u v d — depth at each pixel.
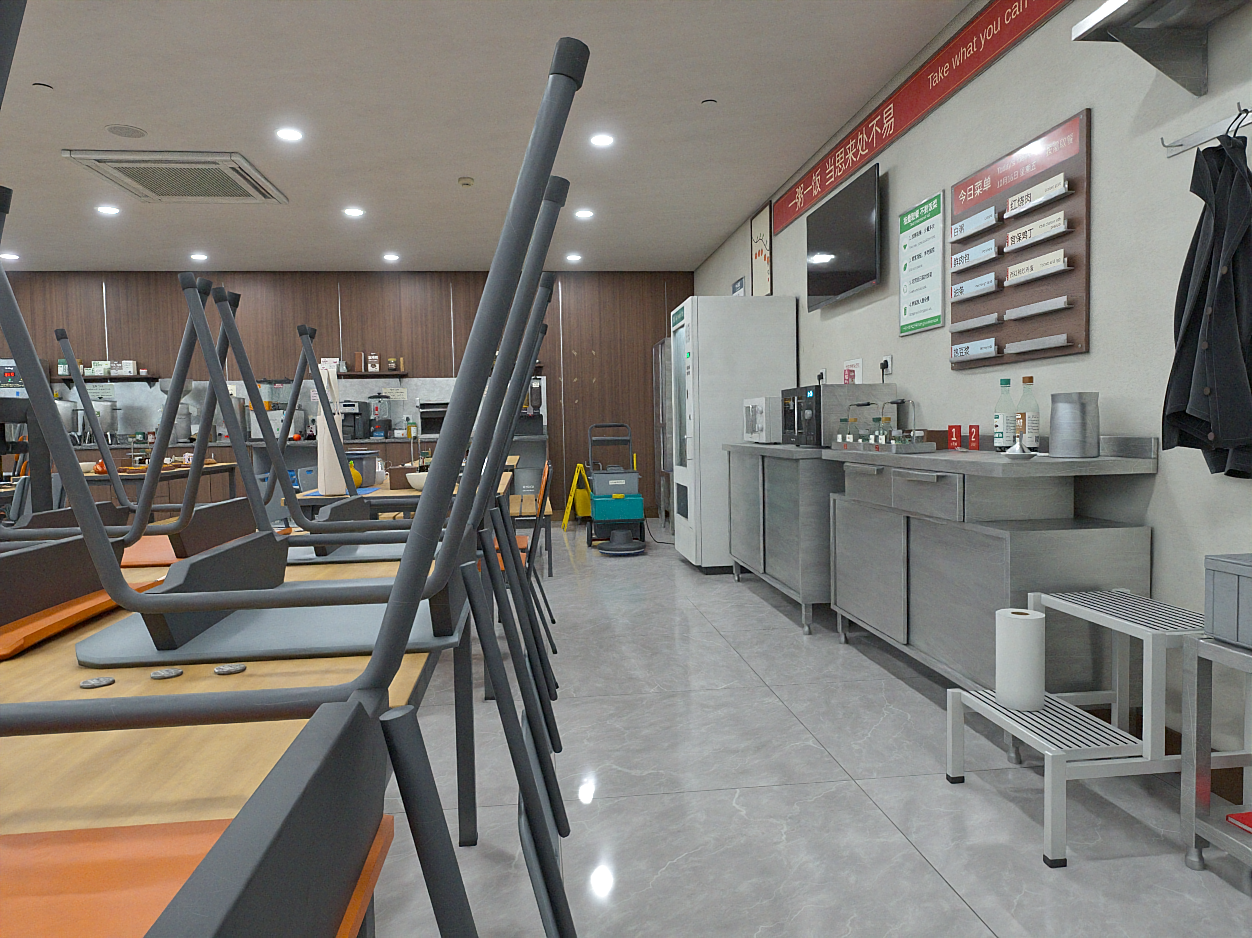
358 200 5.587
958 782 2.144
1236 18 1.948
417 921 1.593
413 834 0.400
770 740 2.465
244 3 3.002
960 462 2.385
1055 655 2.231
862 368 4.200
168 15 3.076
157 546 1.508
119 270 7.766
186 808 0.476
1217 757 1.768
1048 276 2.649
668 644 3.569
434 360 8.162
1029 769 2.223
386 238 6.705
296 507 1.308
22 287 7.700
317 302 8.009
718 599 4.464
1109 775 1.741
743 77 3.735
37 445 1.706
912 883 1.688
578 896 1.667
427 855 0.399
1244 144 1.855
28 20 3.091
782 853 1.816
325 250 7.099
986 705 2.026
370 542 1.164
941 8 3.146
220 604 0.744
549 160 0.478
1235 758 1.773
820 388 3.612
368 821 0.396
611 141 4.521
